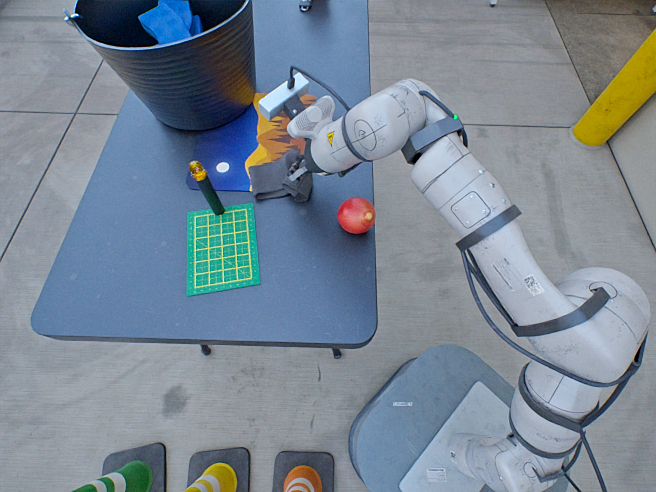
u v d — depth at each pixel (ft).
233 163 2.483
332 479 3.611
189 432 3.836
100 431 3.830
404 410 3.079
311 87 2.871
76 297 2.025
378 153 1.323
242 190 2.376
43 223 5.025
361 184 2.424
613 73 6.706
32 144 5.705
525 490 1.913
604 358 1.053
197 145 2.556
